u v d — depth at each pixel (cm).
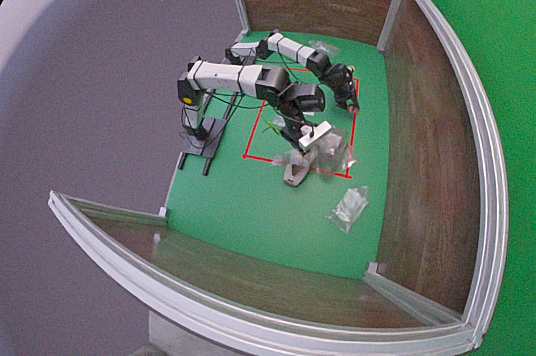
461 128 29.0
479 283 14.9
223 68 37.9
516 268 13.5
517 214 16.6
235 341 14.8
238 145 81.7
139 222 57.5
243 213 74.1
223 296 27.6
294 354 14.1
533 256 10.1
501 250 13.6
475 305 14.0
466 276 20.4
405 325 23.6
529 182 14.1
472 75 20.9
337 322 25.6
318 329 16.7
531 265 9.9
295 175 71.2
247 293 32.0
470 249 21.7
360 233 68.3
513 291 12.1
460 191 28.3
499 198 15.3
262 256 69.3
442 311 20.3
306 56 57.1
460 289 20.6
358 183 73.2
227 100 89.0
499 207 15.0
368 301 38.0
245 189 76.5
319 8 78.9
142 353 99.9
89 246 18.9
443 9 32.8
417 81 50.6
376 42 90.2
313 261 67.3
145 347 110.7
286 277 50.8
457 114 30.3
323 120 81.4
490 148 17.6
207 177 79.2
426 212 40.3
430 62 40.5
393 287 40.0
